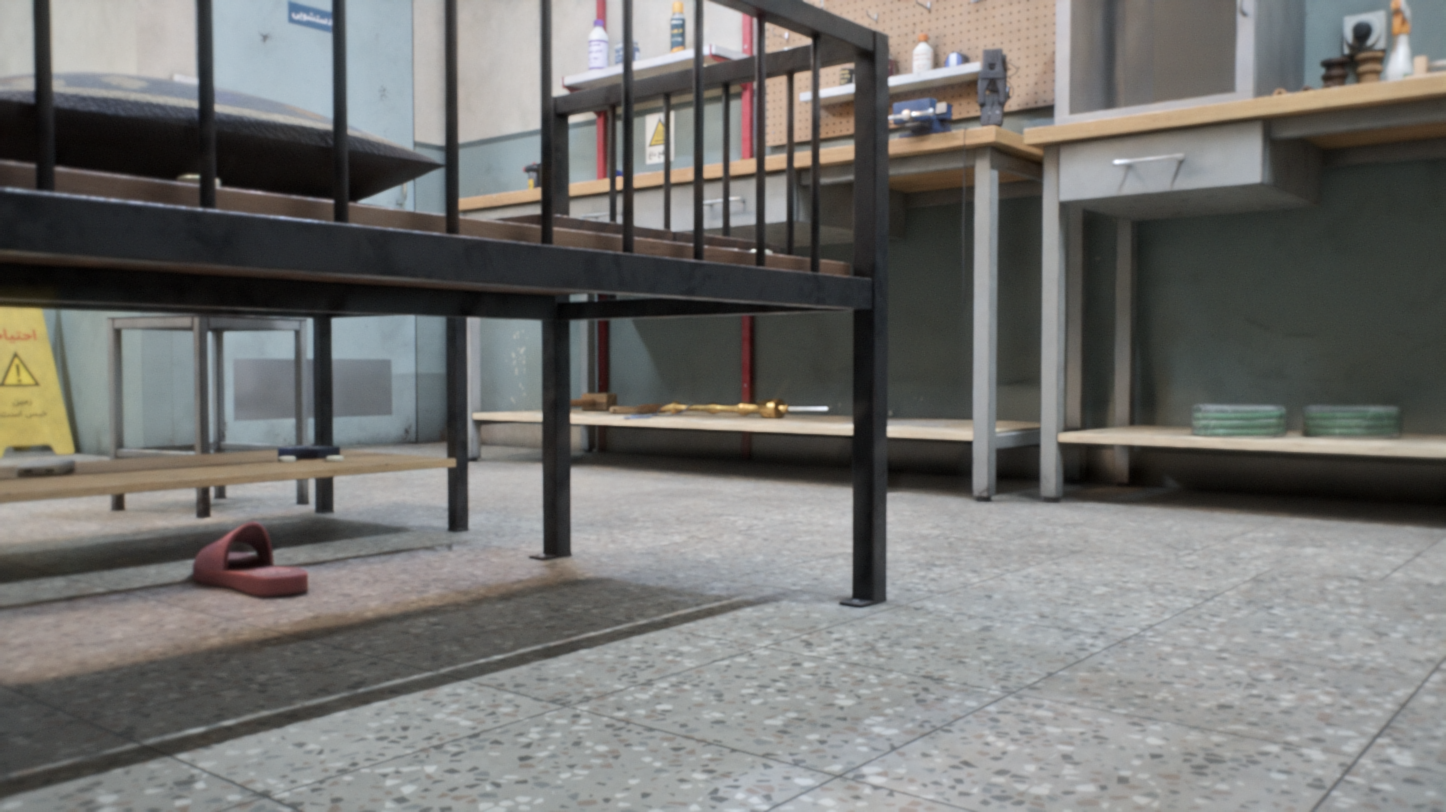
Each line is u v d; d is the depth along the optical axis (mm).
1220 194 2585
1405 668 1248
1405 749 985
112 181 846
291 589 1632
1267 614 1518
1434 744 998
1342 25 2815
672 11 4119
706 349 4068
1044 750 982
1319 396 2869
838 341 3730
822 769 936
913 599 1616
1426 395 2728
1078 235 3151
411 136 4788
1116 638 1385
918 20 3496
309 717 1075
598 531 2280
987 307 2743
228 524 2381
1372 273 2790
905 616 1507
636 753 975
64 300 1364
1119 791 888
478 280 1059
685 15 4083
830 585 1719
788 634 1406
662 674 1224
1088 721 1062
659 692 1157
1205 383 3035
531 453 4304
